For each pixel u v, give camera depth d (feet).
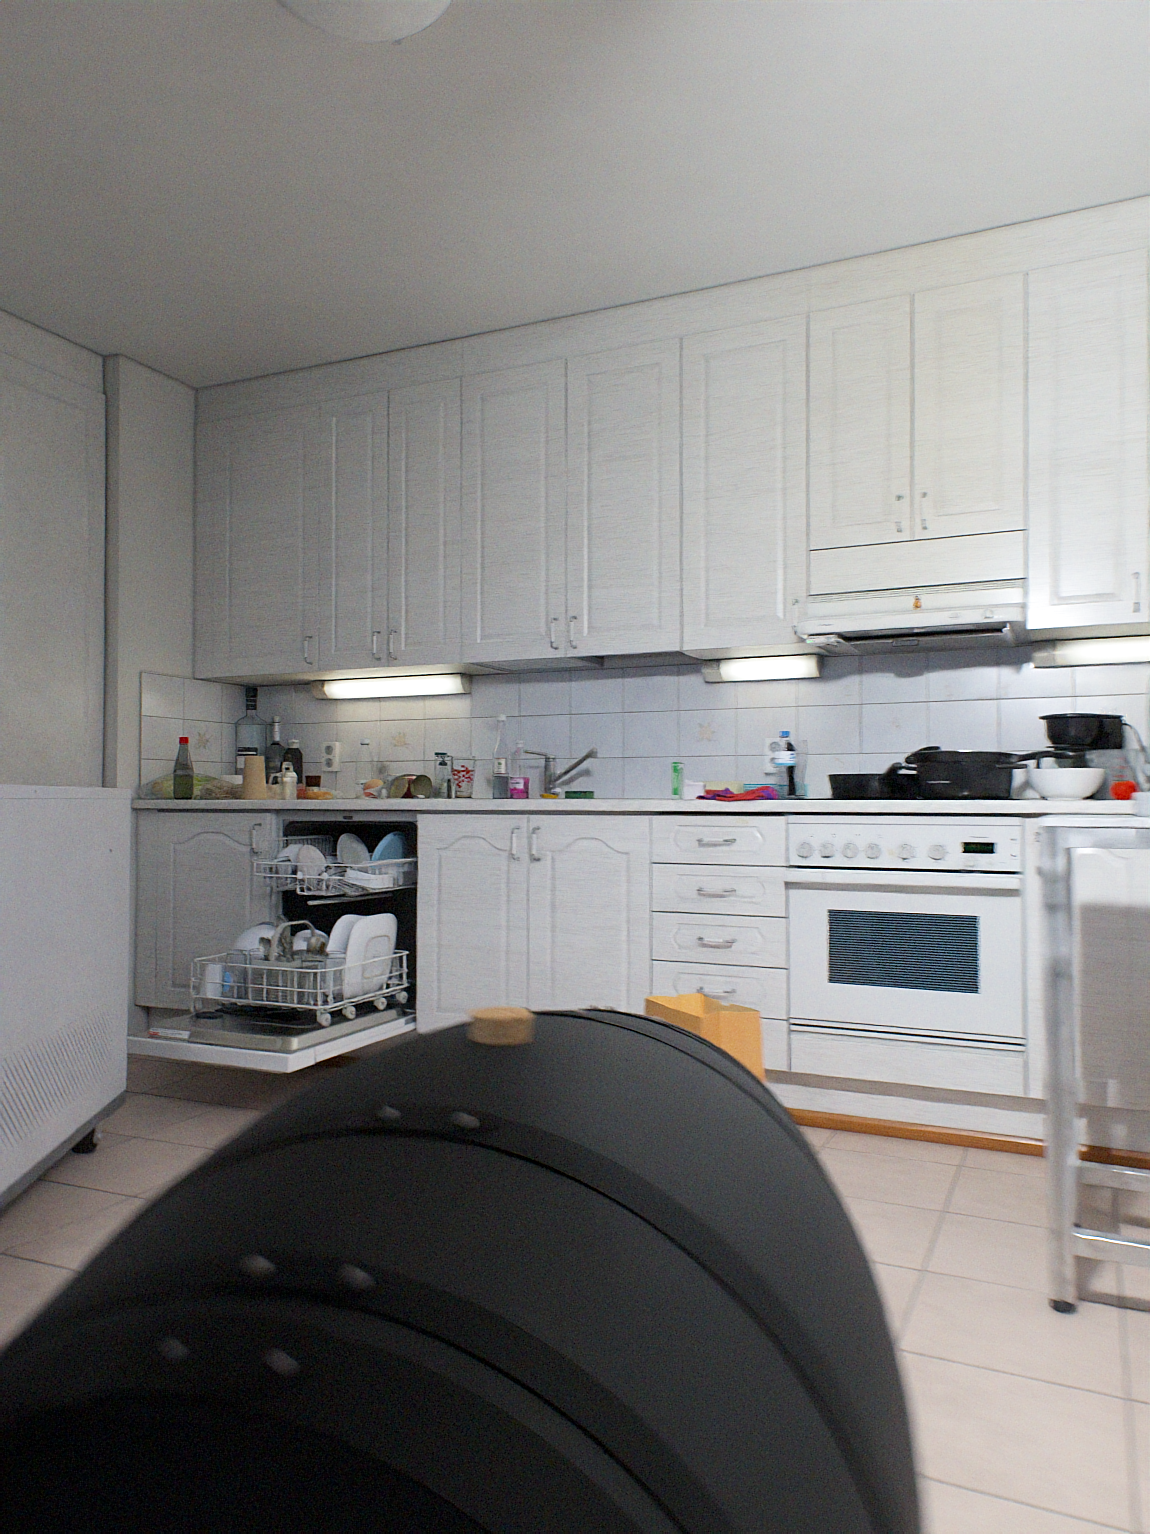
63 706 12.714
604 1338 1.998
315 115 8.677
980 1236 7.648
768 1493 1.964
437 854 11.650
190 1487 1.824
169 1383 1.711
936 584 10.465
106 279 11.404
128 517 13.349
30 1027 7.694
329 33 7.445
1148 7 7.575
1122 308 9.887
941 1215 8.035
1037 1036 9.194
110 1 7.503
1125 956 8.950
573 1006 10.941
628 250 10.741
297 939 11.713
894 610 10.507
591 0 7.447
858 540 10.774
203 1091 11.381
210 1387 1.695
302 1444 1.783
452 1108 2.600
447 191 9.722
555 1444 1.750
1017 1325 6.375
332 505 13.395
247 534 13.928
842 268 10.947
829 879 9.754
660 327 11.728
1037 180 9.600
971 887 9.277
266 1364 1.742
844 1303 2.699
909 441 10.599
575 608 12.016
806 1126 10.155
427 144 9.040
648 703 12.796
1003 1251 7.402
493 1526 1.576
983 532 10.303
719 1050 4.405
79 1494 1.868
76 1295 2.159
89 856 8.829
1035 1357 6.019
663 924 10.571
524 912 11.191
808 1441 2.164
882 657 11.712
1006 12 7.593
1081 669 10.922
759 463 11.203
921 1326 6.348
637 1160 2.577
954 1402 5.568
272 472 13.786
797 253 10.811
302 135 8.934
